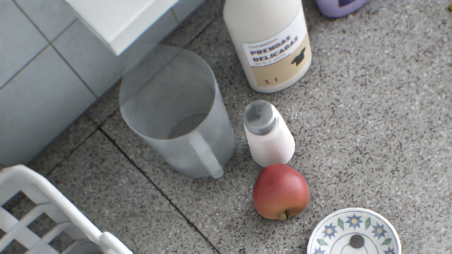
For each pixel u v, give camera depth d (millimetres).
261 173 899
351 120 957
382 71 967
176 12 1001
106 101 1012
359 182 937
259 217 944
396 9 984
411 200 922
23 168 738
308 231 931
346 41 984
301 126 965
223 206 955
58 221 853
